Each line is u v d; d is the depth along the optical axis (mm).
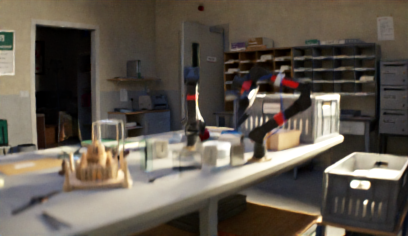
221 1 5416
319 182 3994
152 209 950
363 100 4097
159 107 5930
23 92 4503
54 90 8233
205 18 5645
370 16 3962
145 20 6219
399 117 3481
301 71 4492
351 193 1677
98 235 811
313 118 1975
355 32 4113
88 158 1200
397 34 3763
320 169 4539
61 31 8533
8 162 1517
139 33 6129
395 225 1584
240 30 5231
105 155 1230
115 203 989
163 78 6351
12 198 985
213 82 5283
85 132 7708
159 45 6369
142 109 6010
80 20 5177
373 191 1601
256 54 4679
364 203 1663
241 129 2349
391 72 3505
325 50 4376
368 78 3720
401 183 1692
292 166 1792
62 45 8588
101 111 5585
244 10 5157
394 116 3518
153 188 1153
